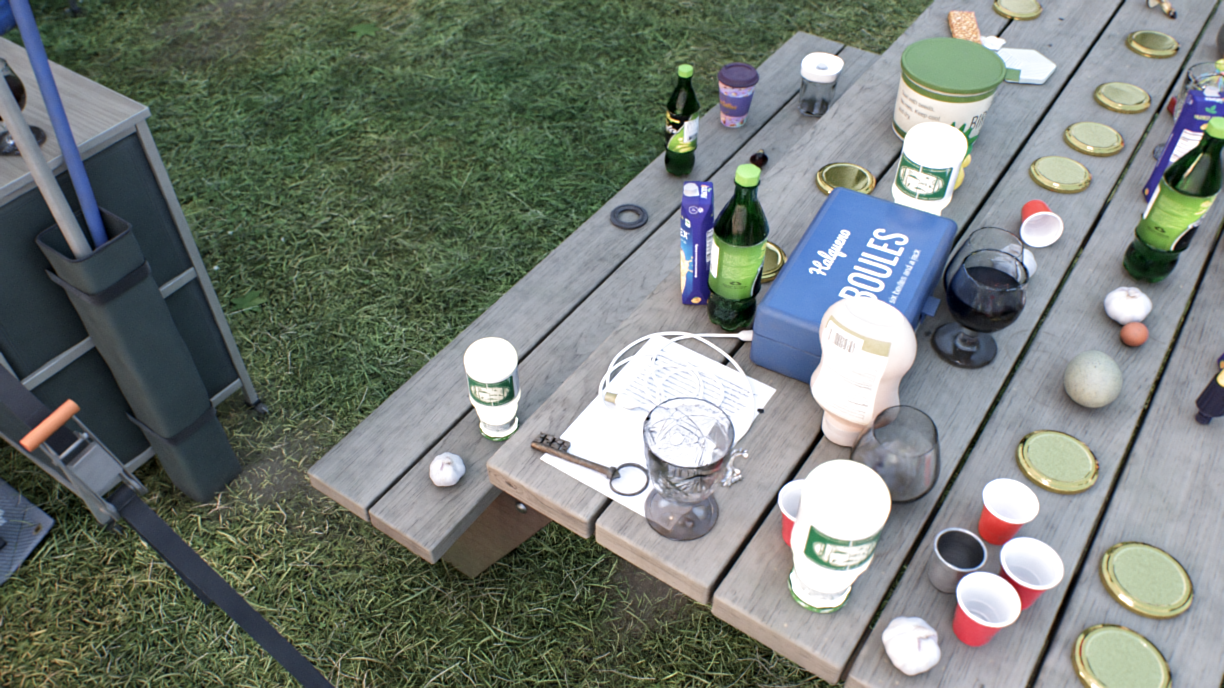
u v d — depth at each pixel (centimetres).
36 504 192.3
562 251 178.2
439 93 295.8
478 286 237.1
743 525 101.5
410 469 146.0
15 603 179.3
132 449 188.5
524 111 290.2
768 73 219.7
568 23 325.6
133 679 168.6
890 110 154.8
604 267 175.0
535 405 152.7
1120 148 145.6
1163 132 149.6
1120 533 100.3
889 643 89.1
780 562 98.4
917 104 142.7
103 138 154.1
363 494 141.5
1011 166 144.2
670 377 115.9
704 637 172.3
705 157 197.8
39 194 151.2
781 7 329.4
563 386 115.3
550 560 182.9
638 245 179.9
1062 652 91.4
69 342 166.7
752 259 111.3
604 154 272.2
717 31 320.3
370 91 296.4
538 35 320.8
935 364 116.8
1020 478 105.2
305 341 223.3
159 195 169.0
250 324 229.2
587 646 171.7
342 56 313.4
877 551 99.1
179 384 174.2
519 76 299.8
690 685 166.7
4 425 187.9
